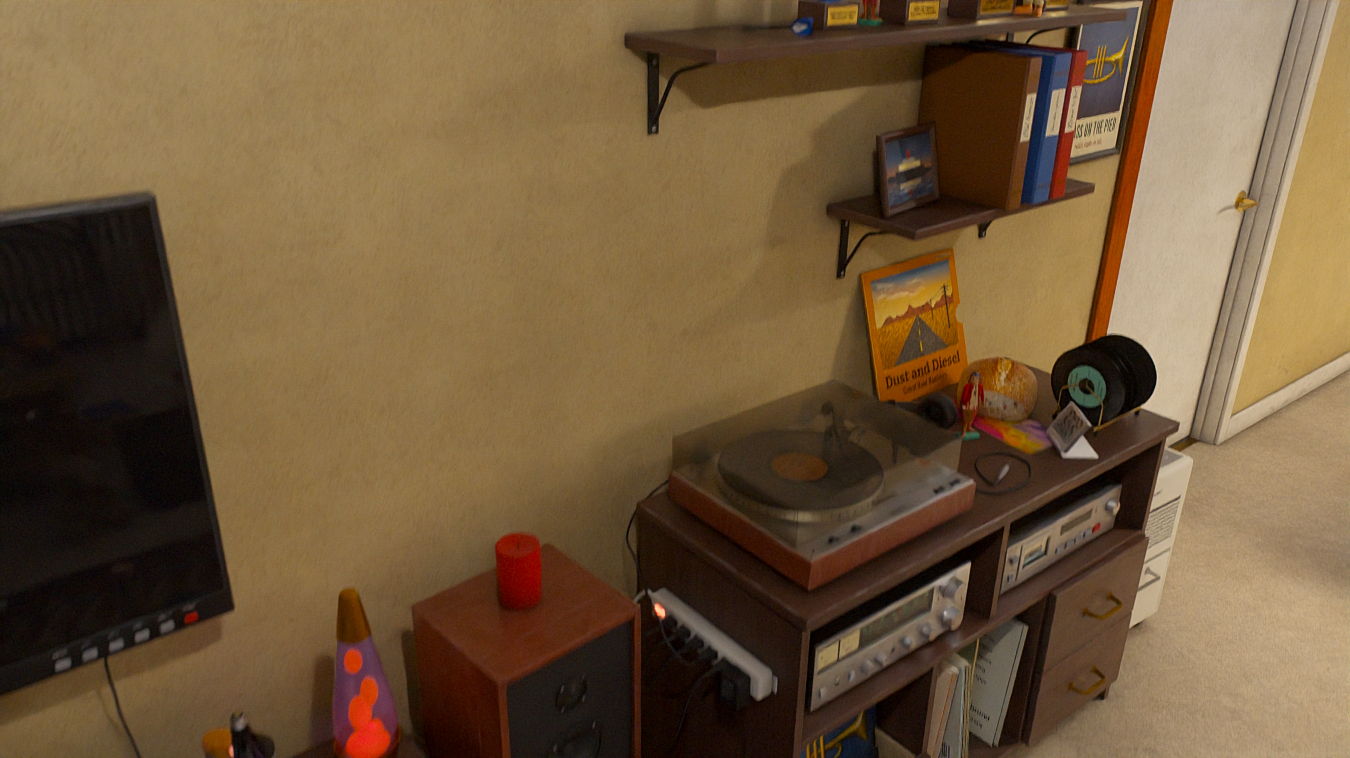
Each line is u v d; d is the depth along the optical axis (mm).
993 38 2332
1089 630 2411
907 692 2115
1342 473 3745
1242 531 3389
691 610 1952
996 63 2076
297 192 1478
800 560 1721
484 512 1875
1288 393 4206
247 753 1521
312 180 1486
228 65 1368
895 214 2091
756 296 2130
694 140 1895
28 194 1277
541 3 1617
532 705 1589
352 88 1478
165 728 1625
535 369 1841
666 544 1975
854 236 2259
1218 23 3088
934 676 2053
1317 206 3792
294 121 1444
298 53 1418
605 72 1730
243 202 1437
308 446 1618
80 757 1556
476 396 1782
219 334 1476
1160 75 2798
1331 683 2739
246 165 1423
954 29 1879
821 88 2051
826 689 1875
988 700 2394
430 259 1642
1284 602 3050
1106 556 2381
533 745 1619
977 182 2179
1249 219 3614
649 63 1773
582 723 1678
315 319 1557
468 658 1562
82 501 1309
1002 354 2795
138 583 1388
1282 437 3989
